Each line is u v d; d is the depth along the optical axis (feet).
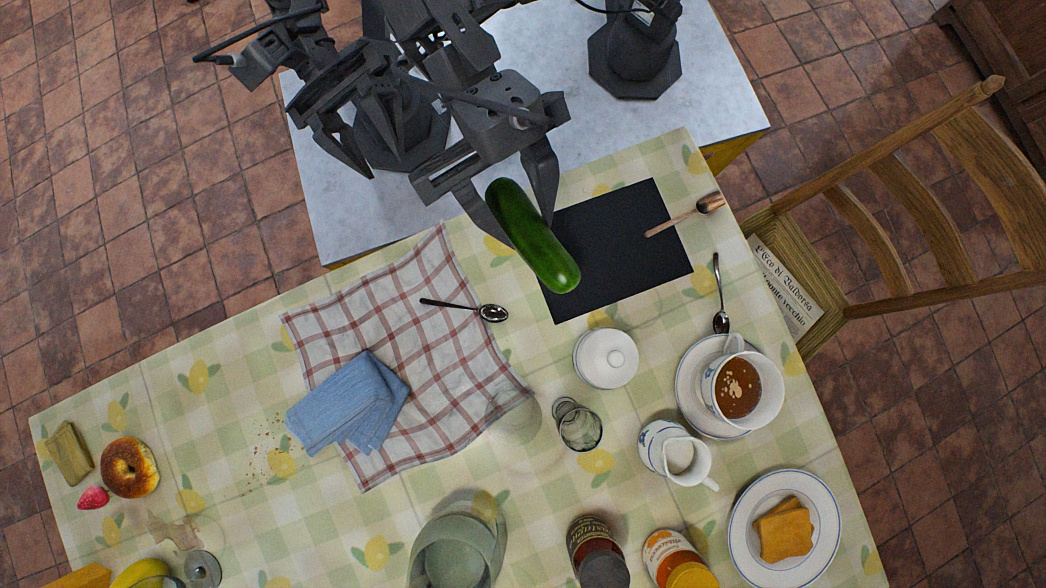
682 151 1.778
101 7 4.790
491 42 0.815
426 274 1.717
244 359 1.682
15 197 4.473
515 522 1.601
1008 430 4.040
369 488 1.616
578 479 1.620
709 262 1.719
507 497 1.613
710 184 1.760
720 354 1.634
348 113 2.285
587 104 2.281
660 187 1.759
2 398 4.152
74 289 4.305
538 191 1.119
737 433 1.574
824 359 4.163
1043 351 4.144
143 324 4.251
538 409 1.653
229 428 1.648
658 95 2.255
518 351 1.680
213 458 1.633
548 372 1.670
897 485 3.995
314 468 1.629
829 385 4.131
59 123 4.578
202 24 4.709
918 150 4.448
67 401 1.662
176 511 1.606
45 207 4.436
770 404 1.461
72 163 4.514
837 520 1.525
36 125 4.583
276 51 0.926
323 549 1.590
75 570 1.568
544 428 1.644
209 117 4.540
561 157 2.243
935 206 1.896
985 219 4.353
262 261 4.323
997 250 4.296
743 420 1.495
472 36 0.776
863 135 4.467
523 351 1.680
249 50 0.864
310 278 4.298
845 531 1.580
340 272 1.723
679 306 1.698
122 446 1.554
